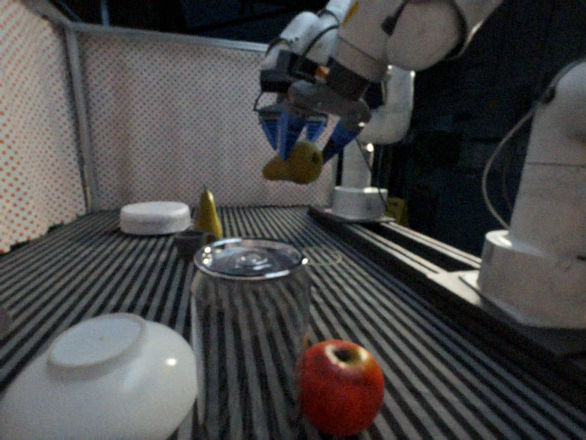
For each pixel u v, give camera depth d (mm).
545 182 316
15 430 194
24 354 311
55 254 592
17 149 642
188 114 1011
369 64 316
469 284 402
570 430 243
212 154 1073
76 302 416
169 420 226
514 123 2508
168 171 1046
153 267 543
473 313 372
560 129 305
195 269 540
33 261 554
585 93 268
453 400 269
